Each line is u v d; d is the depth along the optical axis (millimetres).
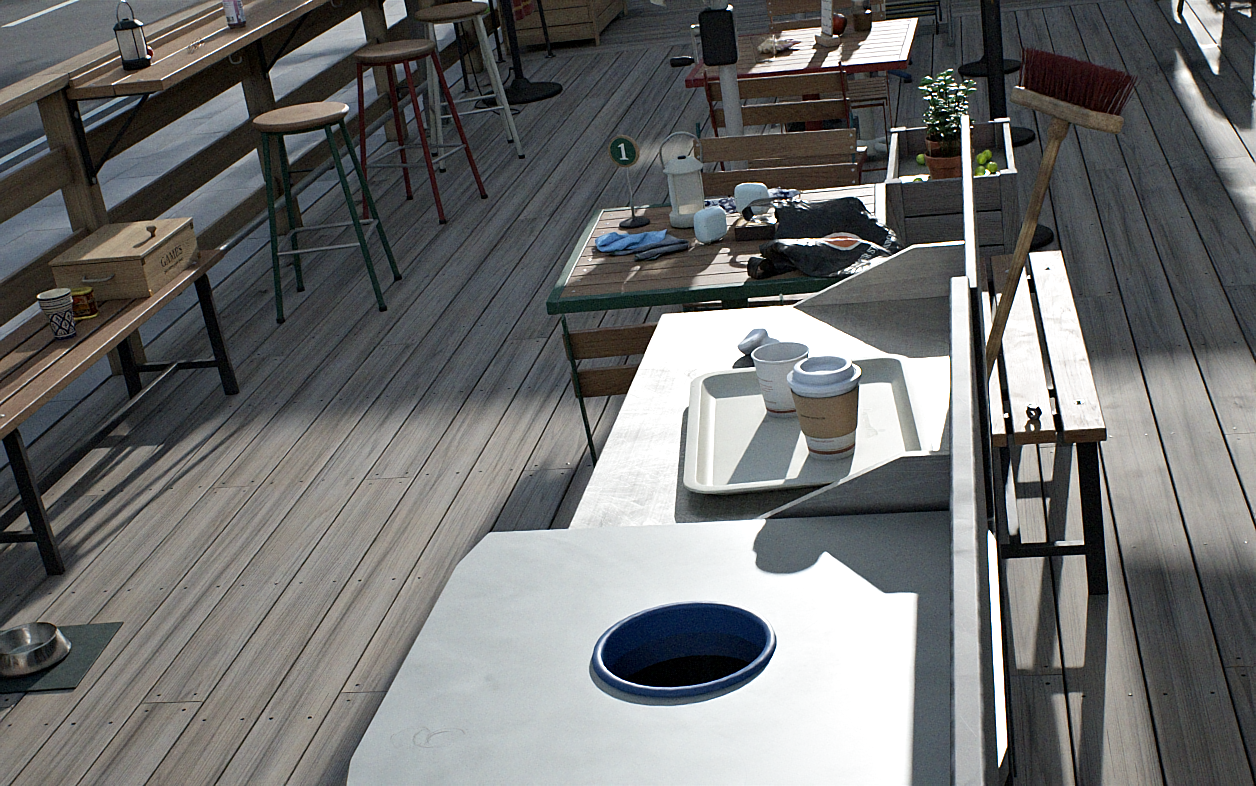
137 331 5939
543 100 9295
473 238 6951
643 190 7300
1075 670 3449
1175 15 9217
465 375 5486
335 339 5989
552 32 10609
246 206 6970
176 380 5803
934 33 9597
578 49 10583
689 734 1697
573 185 7539
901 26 6077
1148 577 3752
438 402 5295
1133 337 5058
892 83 8581
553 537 2145
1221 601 3620
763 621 1872
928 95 4879
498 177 7840
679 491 2269
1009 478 4009
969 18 9881
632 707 1756
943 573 1931
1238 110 7253
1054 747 3217
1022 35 9249
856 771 1603
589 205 7190
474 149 8426
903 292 2842
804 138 4569
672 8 11544
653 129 8324
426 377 5514
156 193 6221
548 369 5438
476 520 4468
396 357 5731
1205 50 8362
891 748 1630
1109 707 3313
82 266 5149
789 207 3907
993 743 1390
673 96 8962
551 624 1939
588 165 7852
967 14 10002
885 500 2094
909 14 9584
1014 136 7206
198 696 3807
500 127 8812
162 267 5239
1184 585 3700
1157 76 7995
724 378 2581
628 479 2325
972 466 1490
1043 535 3992
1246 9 9122
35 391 4482
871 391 2490
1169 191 6327
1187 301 5266
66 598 4354
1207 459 4247
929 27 9716
